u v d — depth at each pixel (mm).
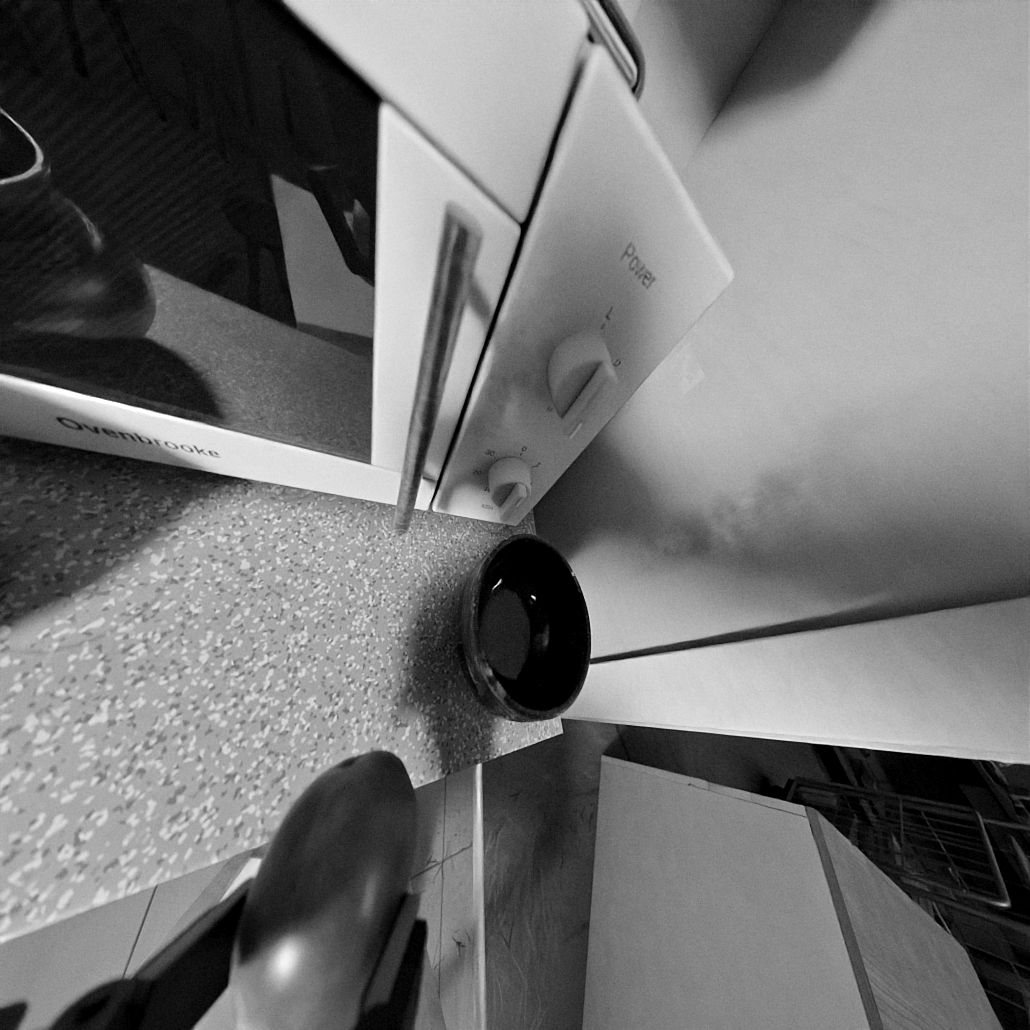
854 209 231
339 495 224
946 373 180
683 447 342
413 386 143
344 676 175
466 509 255
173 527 162
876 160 223
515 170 87
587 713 409
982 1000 646
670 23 307
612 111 80
